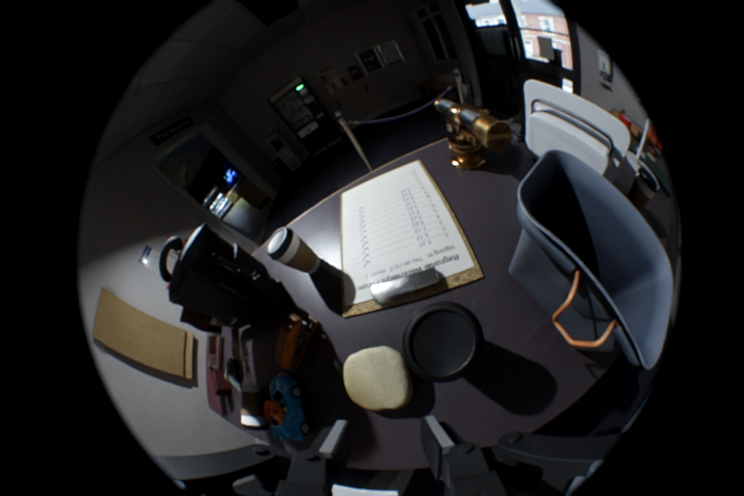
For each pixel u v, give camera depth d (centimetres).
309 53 170.2
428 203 30.2
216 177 558.9
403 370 17.1
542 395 9.9
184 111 87.6
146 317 43.2
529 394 11.0
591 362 7.3
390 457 13.1
